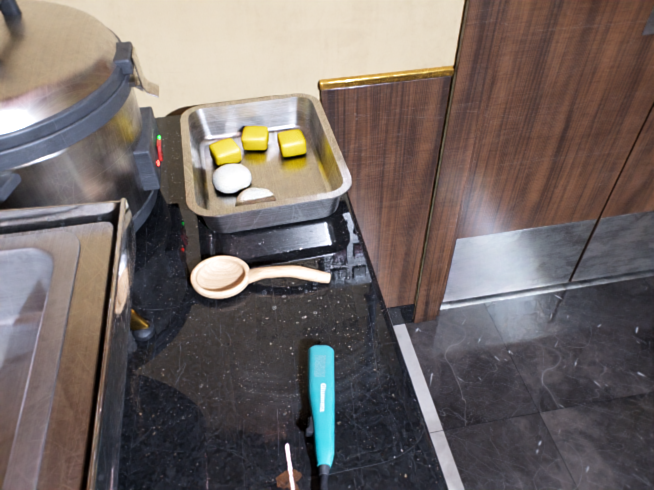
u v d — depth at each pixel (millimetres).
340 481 610
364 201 1414
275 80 1144
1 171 664
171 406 676
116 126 757
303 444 640
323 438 622
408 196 1431
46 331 474
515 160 1486
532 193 1590
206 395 686
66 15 789
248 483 610
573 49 1275
